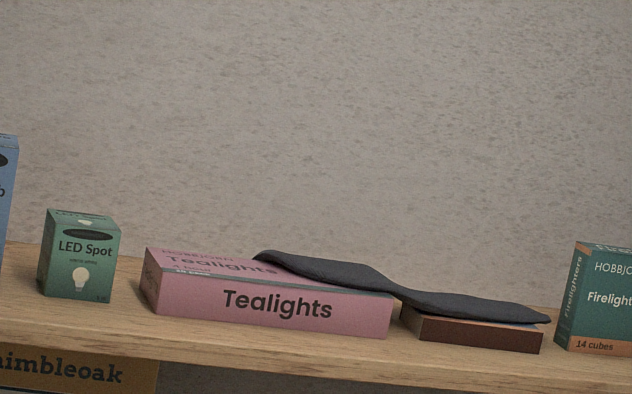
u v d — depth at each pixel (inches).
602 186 57.48
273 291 46.73
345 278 48.11
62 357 49.20
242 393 55.22
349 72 53.72
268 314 46.82
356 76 53.82
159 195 52.78
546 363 48.99
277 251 49.19
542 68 55.74
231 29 52.22
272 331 46.51
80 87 51.20
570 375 47.99
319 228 54.67
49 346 42.67
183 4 51.56
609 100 56.78
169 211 53.00
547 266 57.55
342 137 54.17
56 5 50.37
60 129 51.31
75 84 51.13
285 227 54.31
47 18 50.38
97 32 50.95
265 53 52.73
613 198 57.72
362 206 54.94
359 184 54.73
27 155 51.19
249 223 53.90
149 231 52.95
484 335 49.39
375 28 53.64
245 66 52.64
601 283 50.94
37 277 46.91
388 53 53.97
